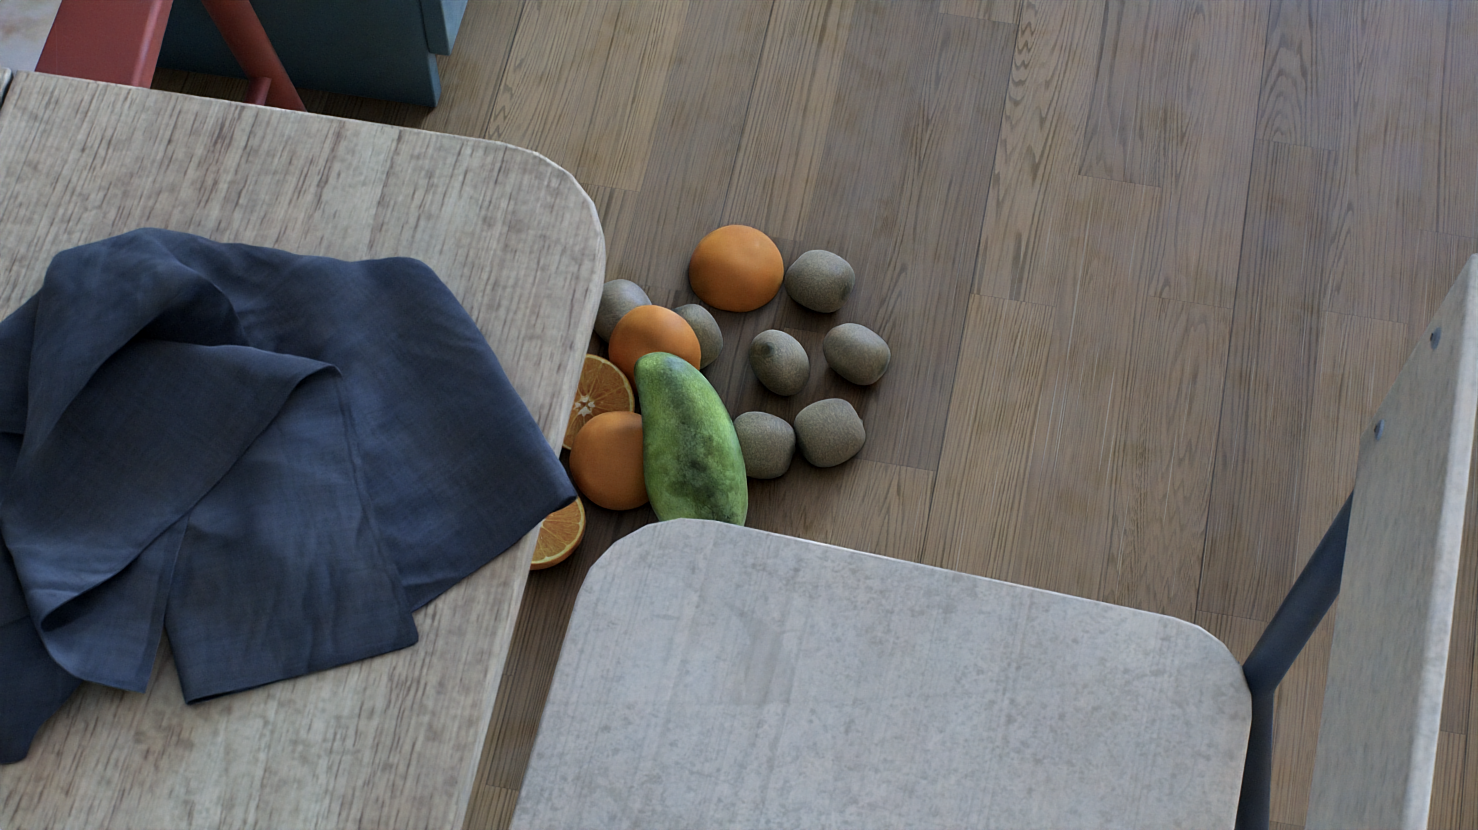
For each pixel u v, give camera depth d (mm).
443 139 1294
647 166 2194
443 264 1259
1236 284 2126
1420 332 2101
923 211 2166
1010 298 2124
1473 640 1968
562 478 1189
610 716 1459
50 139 1298
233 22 1951
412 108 2228
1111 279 2131
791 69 2240
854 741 1449
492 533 1186
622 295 2086
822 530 2025
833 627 1483
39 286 1256
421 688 1152
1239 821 1627
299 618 1162
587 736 1454
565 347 1235
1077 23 2258
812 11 2270
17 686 1147
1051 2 2270
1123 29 2254
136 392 1209
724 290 2109
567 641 1482
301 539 1171
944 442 2060
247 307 1238
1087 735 1448
